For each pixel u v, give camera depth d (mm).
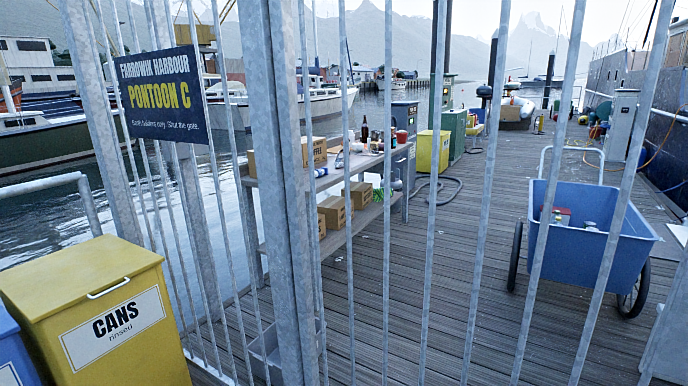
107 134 1410
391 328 1967
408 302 2197
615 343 1773
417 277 2475
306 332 1052
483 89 7877
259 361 1592
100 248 1342
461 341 1847
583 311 2039
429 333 1916
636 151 505
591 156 6055
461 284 2370
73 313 1022
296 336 1074
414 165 4431
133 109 1208
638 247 1591
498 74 575
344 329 1971
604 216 2388
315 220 908
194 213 1825
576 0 492
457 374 1635
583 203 2442
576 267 1773
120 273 1153
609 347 1749
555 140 562
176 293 1500
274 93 835
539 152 6491
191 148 1112
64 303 990
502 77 576
